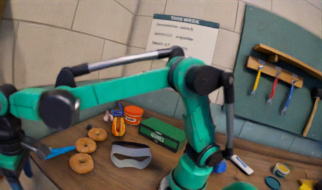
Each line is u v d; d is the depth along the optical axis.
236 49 0.684
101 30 0.599
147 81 0.205
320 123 0.522
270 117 0.658
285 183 0.417
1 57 0.210
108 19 0.613
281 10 0.532
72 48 0.476
